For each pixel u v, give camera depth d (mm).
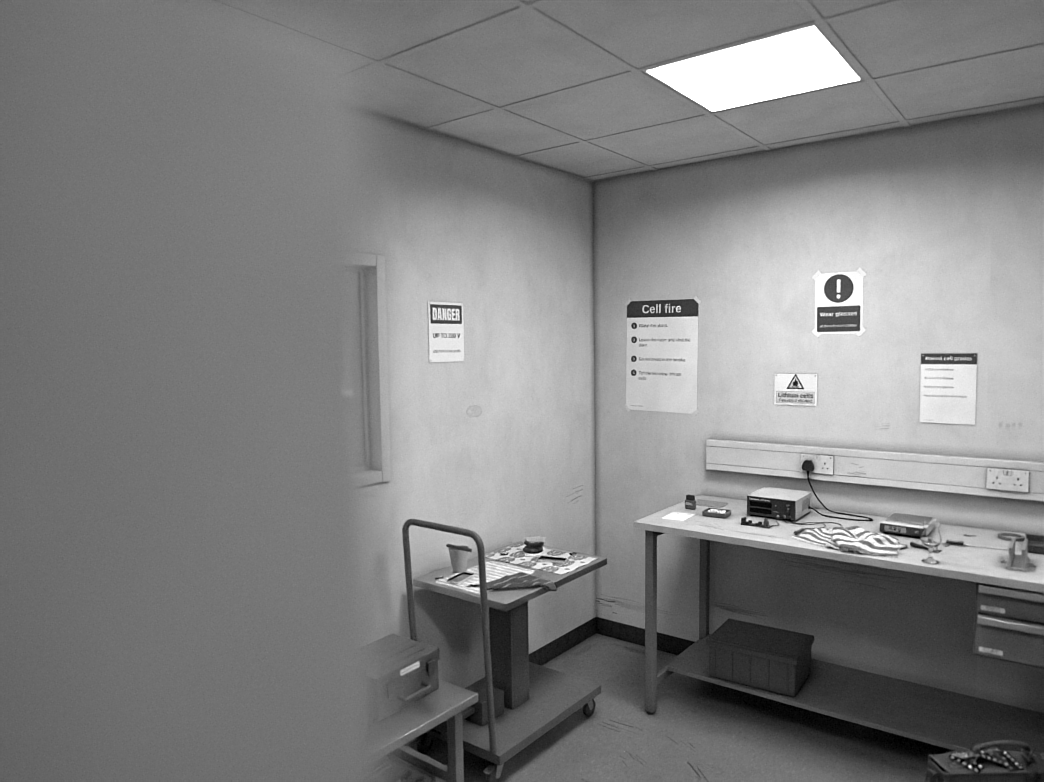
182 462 126
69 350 111
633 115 2887
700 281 3691
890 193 3120
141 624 121
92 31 112
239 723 136
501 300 3455
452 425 3216
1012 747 2615
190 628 128
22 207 105
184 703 128
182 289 125
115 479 117
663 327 3836
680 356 3786
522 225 3563
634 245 3911
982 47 2224
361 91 154
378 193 2840
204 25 126
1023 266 2839
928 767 2361
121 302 117
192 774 129
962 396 2999
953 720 2819
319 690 151
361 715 160
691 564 3823
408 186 2964
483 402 3376
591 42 2174
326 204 148
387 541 2936
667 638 3936
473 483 3338
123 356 118
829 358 3325
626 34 2125
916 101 2735
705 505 3487
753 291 3525
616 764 2888
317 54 145
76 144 111
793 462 3409
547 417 3779
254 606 138
